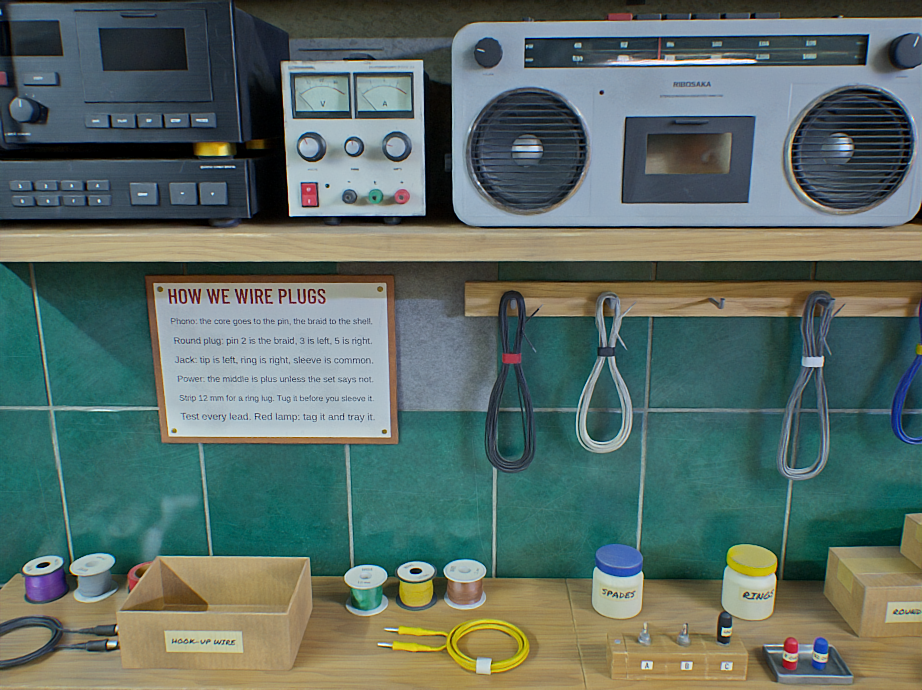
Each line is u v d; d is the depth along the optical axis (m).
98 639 1.038
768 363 1.088
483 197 0.780
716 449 1.121
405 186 0.793
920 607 1.023
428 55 1.000
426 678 0.962
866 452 1.116
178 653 0.975
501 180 0.786
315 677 0.965
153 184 0.777
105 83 0.746
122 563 1.189
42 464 1.152
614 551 1.091
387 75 0.774
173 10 0.729
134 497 1.162
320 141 0.777
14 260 0.782
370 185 0.793
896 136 0.748
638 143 0.760
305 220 0.871
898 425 1.076
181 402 1.115
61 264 1.079
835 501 1.135
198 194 0.783
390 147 0.769
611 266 1.060
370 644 1.025
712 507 1.142
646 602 1.110
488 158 0.770
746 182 0.764
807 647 0.999
